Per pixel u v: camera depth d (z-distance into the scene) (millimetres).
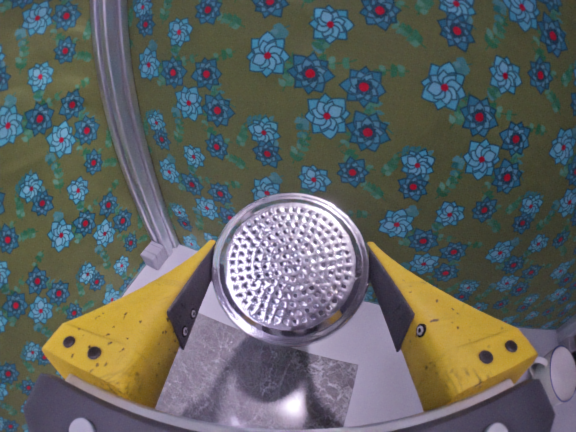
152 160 257
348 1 108
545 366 144
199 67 168
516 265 183
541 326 223
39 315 142
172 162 249
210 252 102
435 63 116
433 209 186
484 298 229
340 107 160
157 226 297
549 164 113
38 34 76
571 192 111
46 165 141
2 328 90
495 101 112
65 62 120
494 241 179
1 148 87
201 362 226
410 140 158
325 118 170
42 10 65
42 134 127
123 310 57
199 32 146
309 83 156
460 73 113
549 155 110
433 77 123
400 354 242
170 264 329
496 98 111
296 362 236
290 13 124
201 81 176
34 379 114
